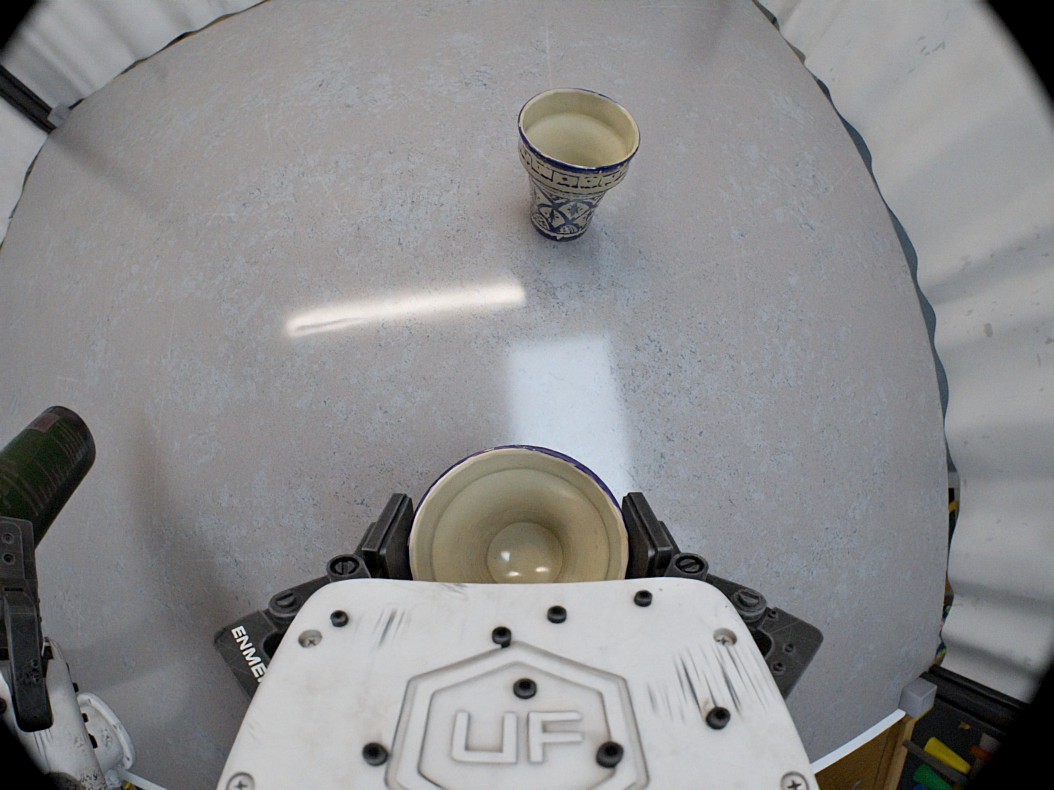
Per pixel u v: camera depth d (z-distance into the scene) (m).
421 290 0.328
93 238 0.343
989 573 0.216
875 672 0.264
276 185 0.348
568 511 0.177
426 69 0.376
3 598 0.059
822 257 0.343
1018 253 0.187
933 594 0.278
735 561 0.294
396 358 0.319
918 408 0.318
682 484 0.305
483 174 0.348
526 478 0.174
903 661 0.264
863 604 0.282
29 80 0.291
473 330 0.323
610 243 0.337
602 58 0.383
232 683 0.263
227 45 0.405
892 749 0.570
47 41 0.246
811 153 0.370
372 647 0.063
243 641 0.077
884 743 0.612
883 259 0.348
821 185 0.361
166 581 0.278
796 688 0.268
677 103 0.372
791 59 0.410
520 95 0.368
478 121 0.360
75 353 0.316
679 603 0.073
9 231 0.356
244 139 0.361
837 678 0.267
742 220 0.346
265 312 0.324
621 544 0.134
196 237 0.339
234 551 0.288
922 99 0.253
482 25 0.393
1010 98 0.132
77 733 0.054
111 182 0.360
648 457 0.308
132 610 0.269
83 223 0.349
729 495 0.303
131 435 0.302
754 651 0.058
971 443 0.272
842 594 0.285
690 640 0.063
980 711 0.150
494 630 0.067
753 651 0.058
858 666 0.268
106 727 0.215
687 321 0.327
